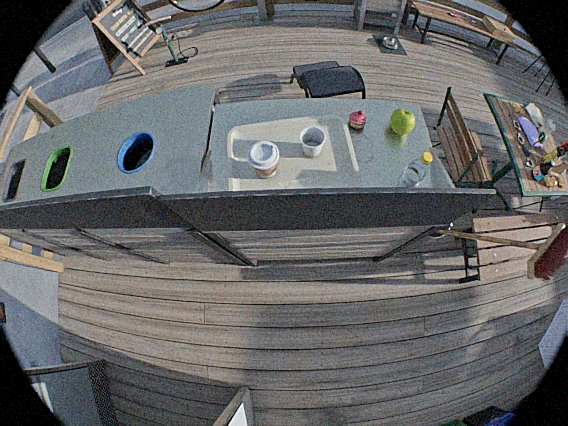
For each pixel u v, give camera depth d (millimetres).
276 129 964
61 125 1079
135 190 581
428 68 2220
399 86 2153
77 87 2523
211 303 1723
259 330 1661
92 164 971
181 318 1700
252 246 1155
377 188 571
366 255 1463
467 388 1402
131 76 2414
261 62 2293
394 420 1402
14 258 1216
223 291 1742
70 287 1786
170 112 1008
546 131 1162
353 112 915
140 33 2113
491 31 1852
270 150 811
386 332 1606
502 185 1835
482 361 1453
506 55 2373
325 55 2286
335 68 1742
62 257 1867
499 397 1315
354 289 1701
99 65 2597
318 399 1503
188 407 1506
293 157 930
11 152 1103
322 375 1552
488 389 1364
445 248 1731
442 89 2135
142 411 1484
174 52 2261
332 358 1582
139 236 1017
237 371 1585
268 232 920
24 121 2550
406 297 1663
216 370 1590
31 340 1629
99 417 1240
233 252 1265
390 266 1727
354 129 956
